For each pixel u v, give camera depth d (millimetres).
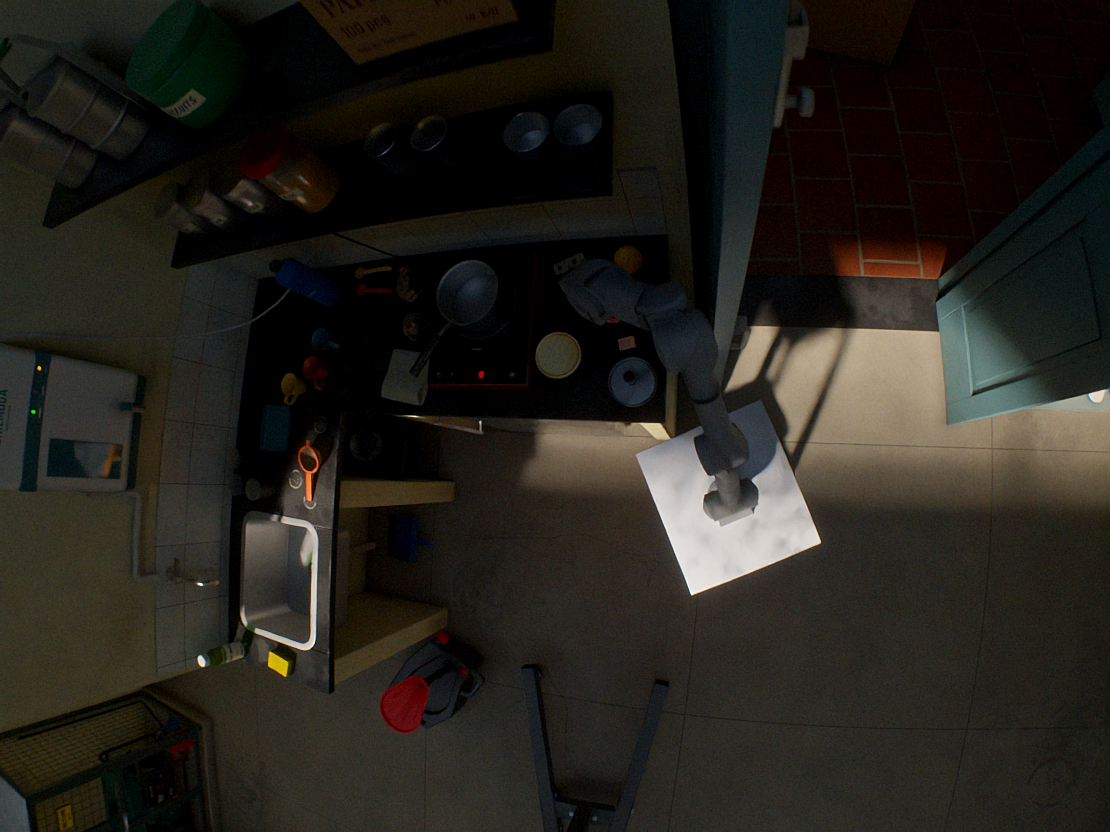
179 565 1399
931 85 1777
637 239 1265
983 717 1476
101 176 680
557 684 2044
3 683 851
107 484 1033
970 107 1712
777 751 1727
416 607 2192
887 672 1636
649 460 1230
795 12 253
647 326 660
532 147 776
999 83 1667
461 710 2164
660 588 1964
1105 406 1359
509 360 1270
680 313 641
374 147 818
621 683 1963
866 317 1816
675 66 683
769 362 1927
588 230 1262
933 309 1726
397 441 1923
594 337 1273
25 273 926
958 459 1643
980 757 1452
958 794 1455
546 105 782
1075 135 1536
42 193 935
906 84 1817
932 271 1738
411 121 854
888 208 1817
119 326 1198
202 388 1492
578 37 637
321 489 1489
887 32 1677
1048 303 1022
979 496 1599
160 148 615
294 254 1473
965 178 1709
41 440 872
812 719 1704
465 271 1284
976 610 1550
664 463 1217
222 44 505
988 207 1669
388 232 1322
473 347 1306
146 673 1250
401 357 1438
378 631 1808
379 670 2319
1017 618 1487
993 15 1682
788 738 1722
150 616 1288
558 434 2169
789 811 1670
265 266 1571
